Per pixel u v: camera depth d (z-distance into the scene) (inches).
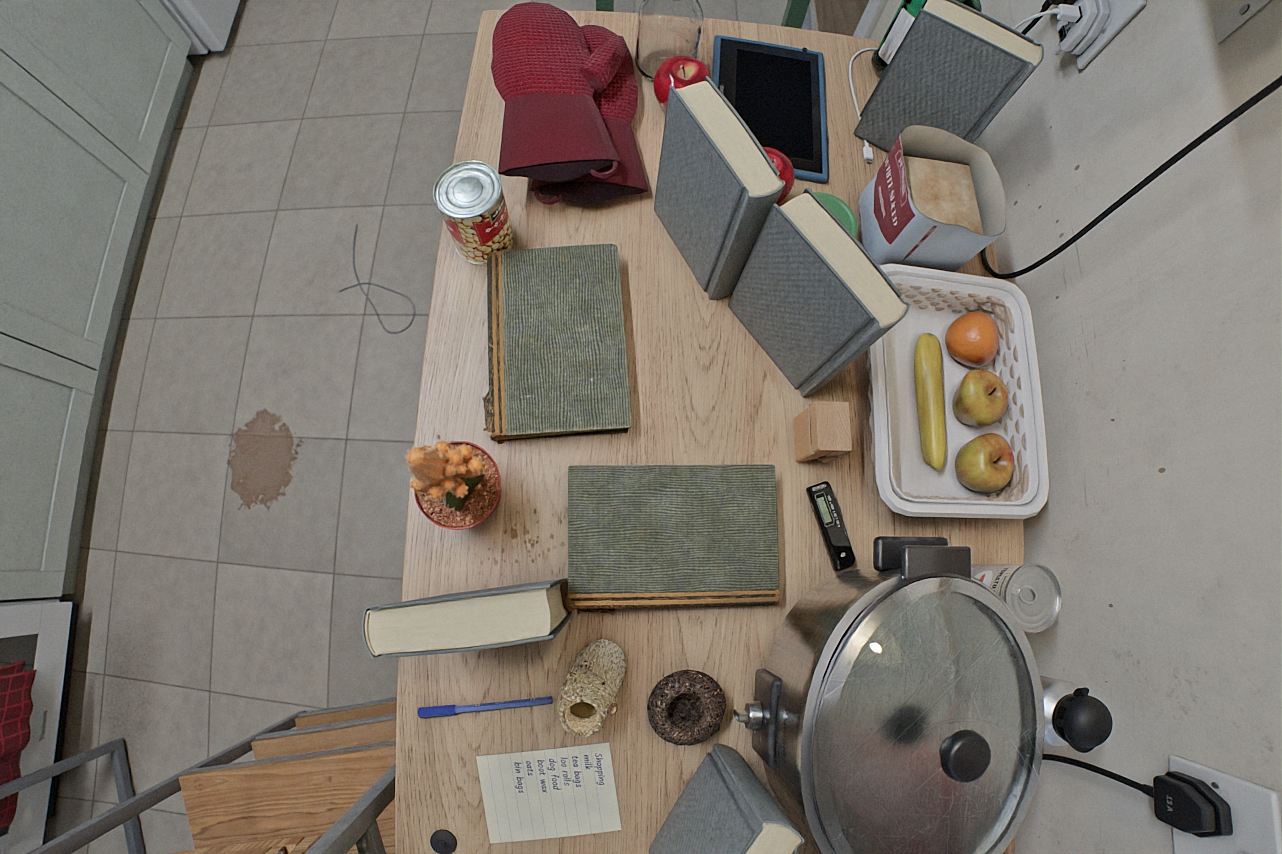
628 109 29.15
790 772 19.81
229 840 32.74
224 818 32.93
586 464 27.18
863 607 19.98
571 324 27.00
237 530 55.21
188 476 55.95
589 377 26.61
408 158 62.34
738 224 21.88
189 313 58.89
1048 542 26.62
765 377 28.04
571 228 29.10
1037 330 27.88
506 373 26.56
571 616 26.07
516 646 25.80
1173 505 19.34
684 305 28.54
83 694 51.85
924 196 25.36
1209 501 17.87
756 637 26.07
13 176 42.82
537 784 24.76
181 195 61.38
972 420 26.54
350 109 63.50
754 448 27.47
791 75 30.65
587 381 26.58
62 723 50.83
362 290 59.33
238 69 64.57
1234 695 16.54
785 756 20.42
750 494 25.91
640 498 25.79
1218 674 17.10
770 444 27.51
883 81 26.20
